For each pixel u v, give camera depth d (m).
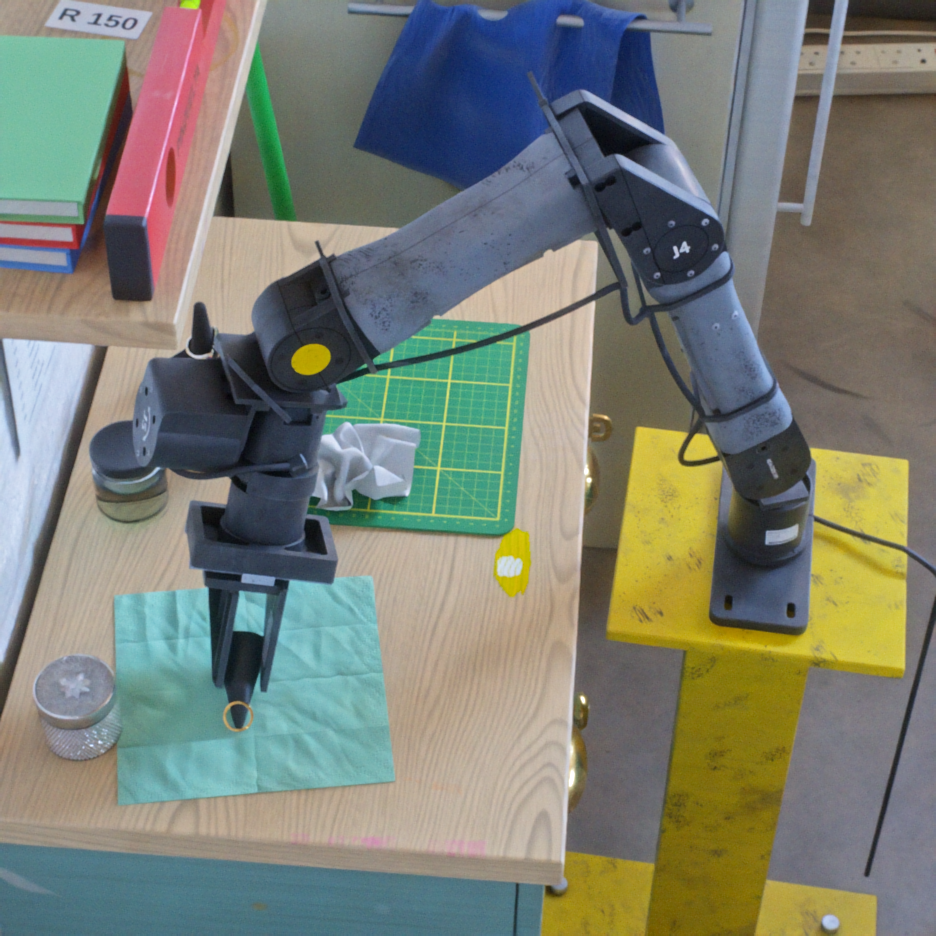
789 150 3.324
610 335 2.484
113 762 1.494
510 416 1.738
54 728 1.472
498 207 1.392
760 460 1.613
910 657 2.618
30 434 1.588
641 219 1.392
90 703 1.467
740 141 2.321
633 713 2.550
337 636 1.576
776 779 1.854
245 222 1.909
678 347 2.489
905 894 2.380
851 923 2.337
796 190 3.254
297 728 1.515
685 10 2.170
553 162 1.386
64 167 1.166
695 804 1.896
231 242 1.889
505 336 1.436
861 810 2.458
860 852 2.418
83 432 1.785
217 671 1.521
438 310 1.421
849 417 2.910
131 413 1.736
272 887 1.496
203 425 1.429
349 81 2.266
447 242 1.394
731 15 2.174
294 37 2.233
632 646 2.622
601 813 2.448
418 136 2.238
